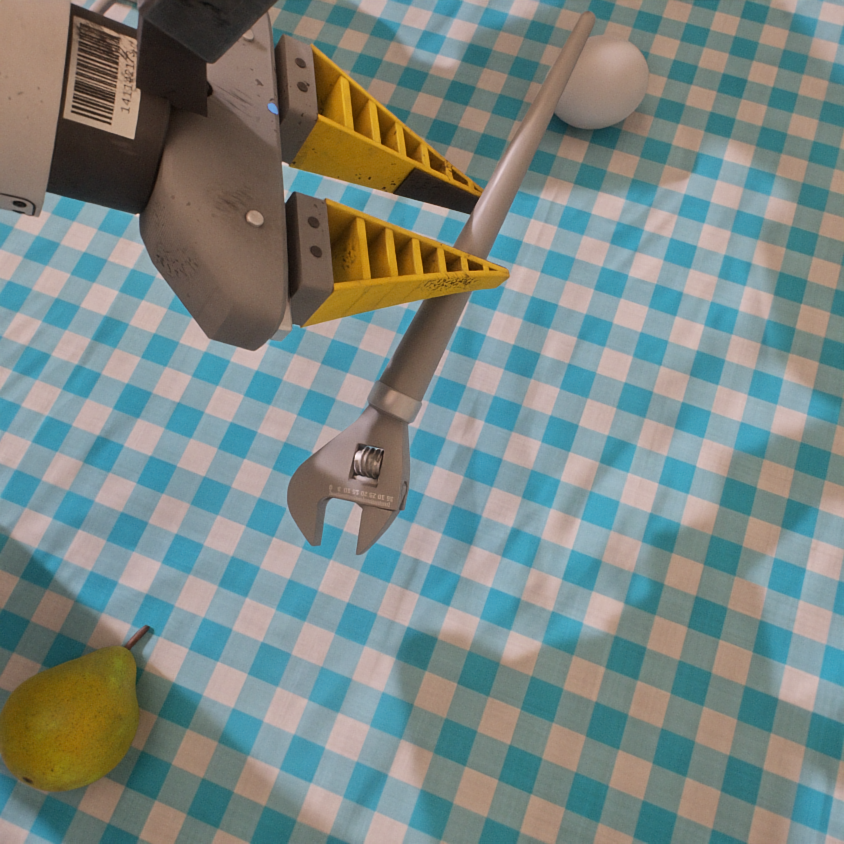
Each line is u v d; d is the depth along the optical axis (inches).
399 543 17.22
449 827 15.28
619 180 20.39
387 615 16.69
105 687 14.45
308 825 15.33
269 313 8.62
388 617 16.67
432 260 11.23
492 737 15.82
